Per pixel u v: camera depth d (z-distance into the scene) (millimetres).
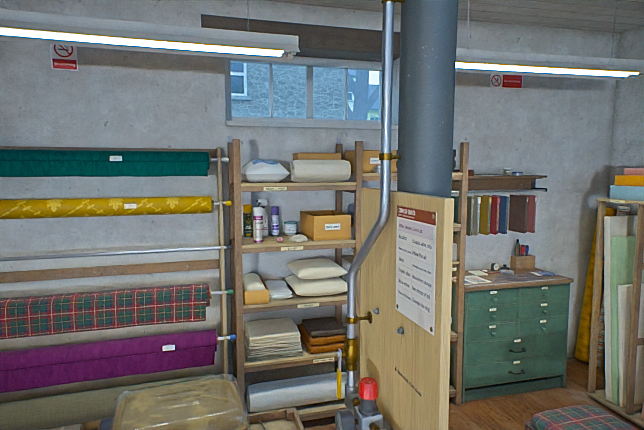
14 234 2932
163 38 1989
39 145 2919
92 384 3156
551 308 3618
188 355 2889
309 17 3310
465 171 3266
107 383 3182
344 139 3479
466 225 3614
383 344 970
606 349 3460
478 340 3458
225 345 2989
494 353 3511
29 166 2741
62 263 3025
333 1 3221
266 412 1861
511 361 3563
